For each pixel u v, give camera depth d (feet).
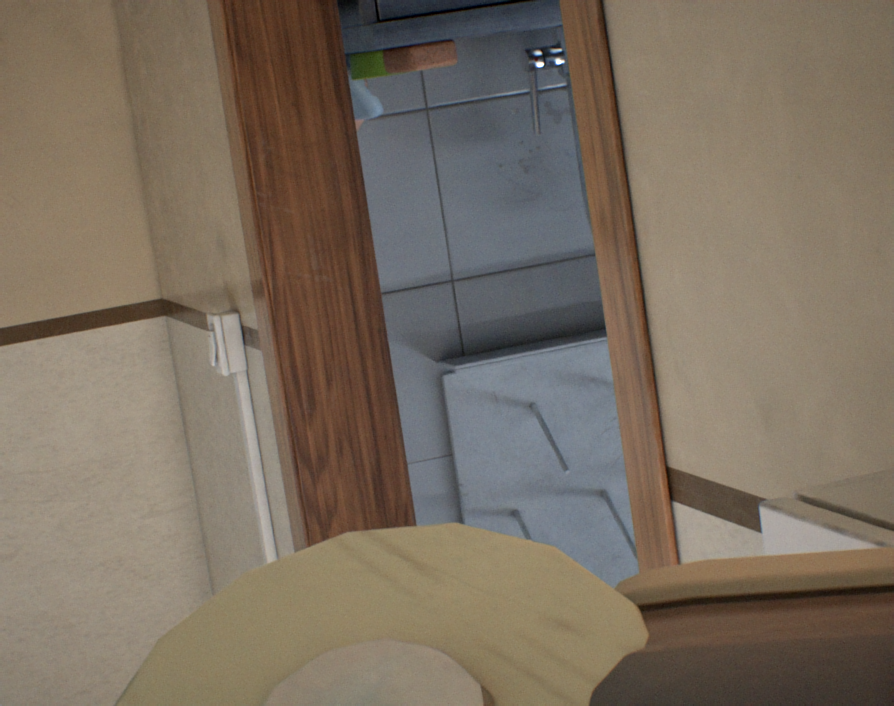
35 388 10.493
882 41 4.014
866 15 4.049
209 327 9.258
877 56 4.041
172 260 10.255
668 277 5.105
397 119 10.906
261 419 9.163
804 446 4.616
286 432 8.700
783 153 4.462
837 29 4.160
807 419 4.581
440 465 11.137
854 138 4.180
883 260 4.164
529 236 11.167
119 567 10.694
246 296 9.011
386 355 8.761
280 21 8.510
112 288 10.560
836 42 4.173
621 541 11.427
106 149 10.490
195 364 10.197
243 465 9.644
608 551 11.410
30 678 10.610
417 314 11.029
